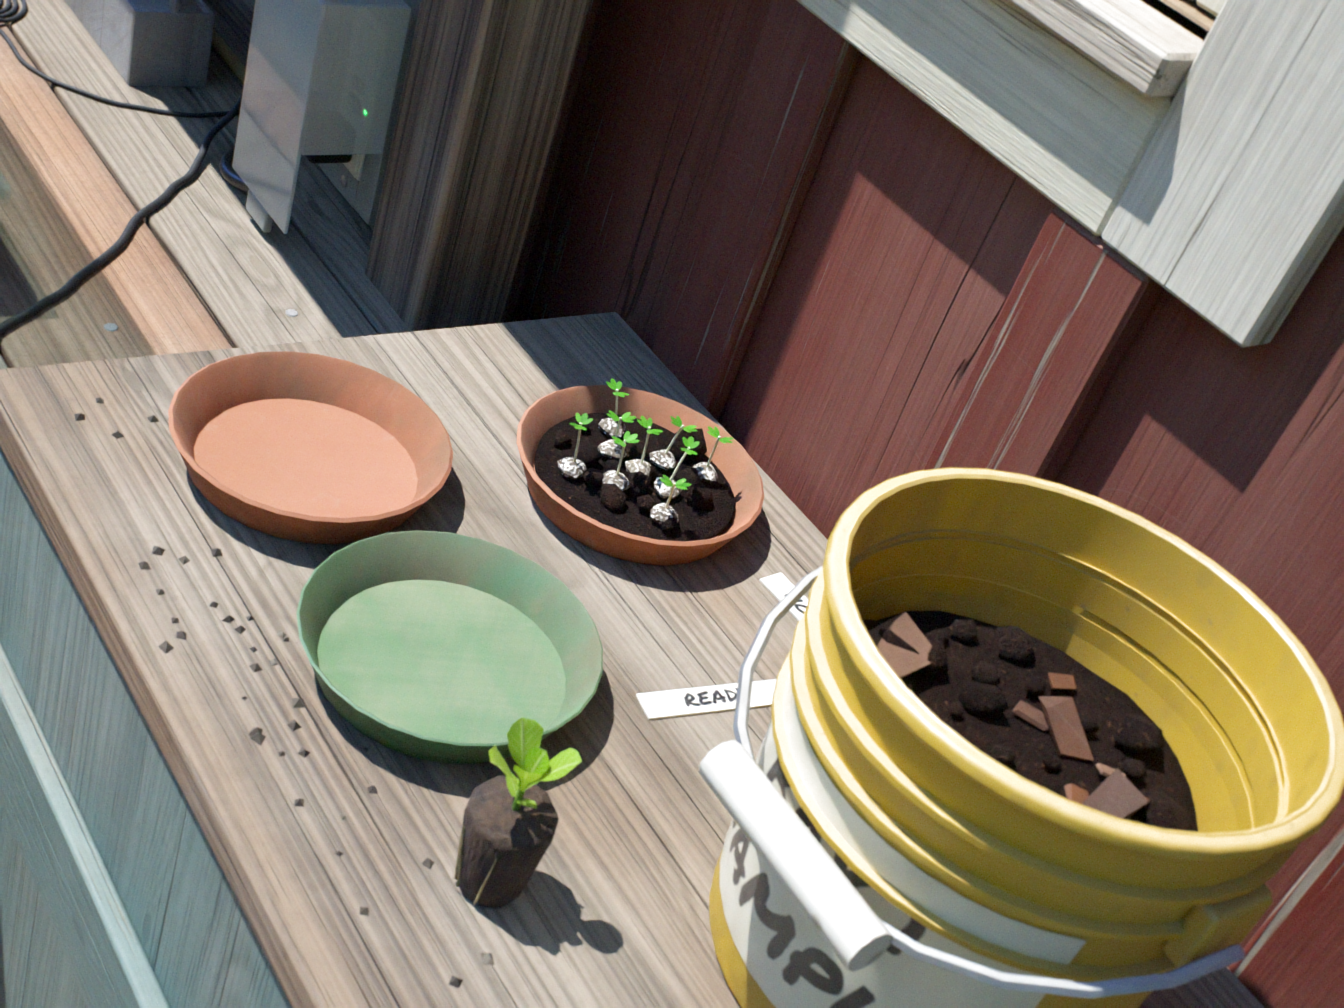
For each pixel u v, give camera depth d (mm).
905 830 566
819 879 568
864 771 574
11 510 851
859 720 572
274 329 1014
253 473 833
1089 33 729
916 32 828
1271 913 747
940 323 870
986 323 845
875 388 916
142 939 783
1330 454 707
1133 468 787
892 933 563
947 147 849
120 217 1060
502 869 650
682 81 1009
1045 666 689
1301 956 736
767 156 932
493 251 1049
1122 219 748
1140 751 657
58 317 961
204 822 683
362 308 1063
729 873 673
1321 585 720
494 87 967
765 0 940
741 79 966
